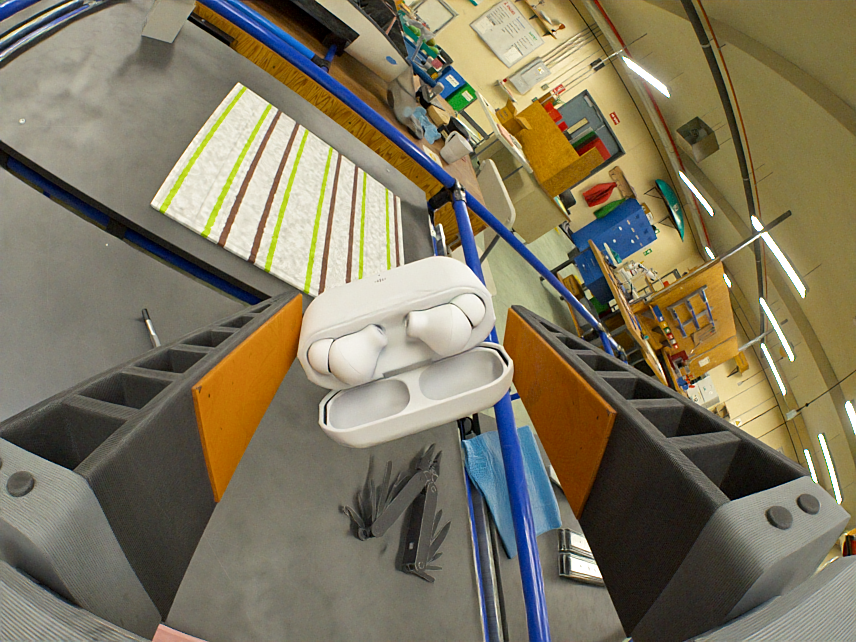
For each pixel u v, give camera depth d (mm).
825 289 3193
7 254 211
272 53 966
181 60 497
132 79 400
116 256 312
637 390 81
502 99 6502
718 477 55
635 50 5390
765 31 1760
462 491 535
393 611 349
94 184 313
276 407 387
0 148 222
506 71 6074
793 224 3454
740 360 7654
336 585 325
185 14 456
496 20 5320
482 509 560
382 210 748
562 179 3977
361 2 1441
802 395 5794
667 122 6759
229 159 491
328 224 598
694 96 4386
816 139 2012
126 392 61
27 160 247
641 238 8724
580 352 96
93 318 271
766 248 4985
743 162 3397
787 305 4578
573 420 82
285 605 276
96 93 342
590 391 76
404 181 905
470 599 433
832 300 3075
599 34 5448
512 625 455
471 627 406
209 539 264
